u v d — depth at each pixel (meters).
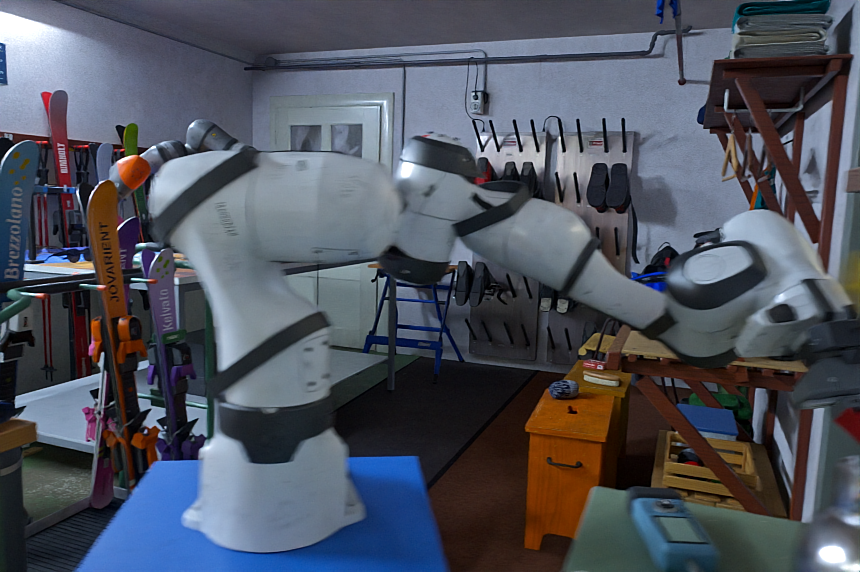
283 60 5.350
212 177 0.626
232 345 0.646
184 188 0.637
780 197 2.867
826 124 1.977
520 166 4.715
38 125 3.741
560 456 2.274
